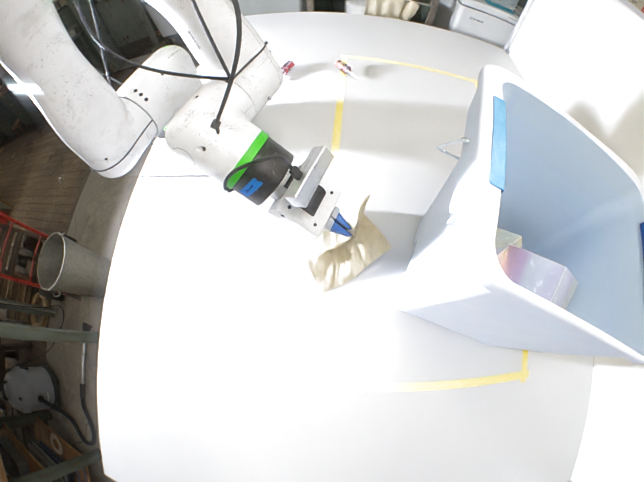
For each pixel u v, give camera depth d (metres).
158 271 0.482
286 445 0.384
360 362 0.433
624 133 0.312
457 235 0.158
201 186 0.541
